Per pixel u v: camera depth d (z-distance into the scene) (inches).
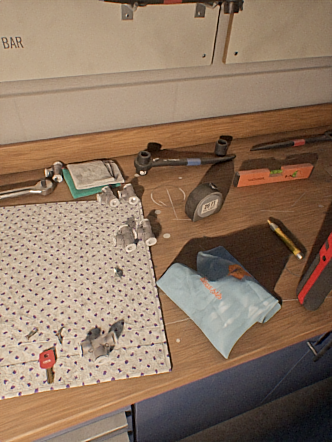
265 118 39.73
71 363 19.85
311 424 49.79
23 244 26.41
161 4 25.84
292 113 40.67
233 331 20.19
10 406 18.17
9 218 28.44
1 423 17.57
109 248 26.57
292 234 29.00
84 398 18.65
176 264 23.58
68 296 23.18
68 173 33.09
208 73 33.85
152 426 33.16
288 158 37.93
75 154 34.27
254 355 21.64
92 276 24.52
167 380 19.58
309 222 30.24
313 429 49.32
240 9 29.62
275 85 37.79
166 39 29.25
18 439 17.25
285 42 33.48
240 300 20.02
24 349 20.31
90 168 33.36
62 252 26.03
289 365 35.26
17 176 33.00
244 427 49.04
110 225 28.45
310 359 36.90
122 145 35.48
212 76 34.25
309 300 23.07
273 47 33.41
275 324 22.59
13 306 22.40
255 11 30.22
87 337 21.08
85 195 31.20
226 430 48.64
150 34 28.49
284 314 23.19
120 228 27.35
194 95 35.10
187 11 28.21
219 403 36.63
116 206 30.25
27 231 27.45
